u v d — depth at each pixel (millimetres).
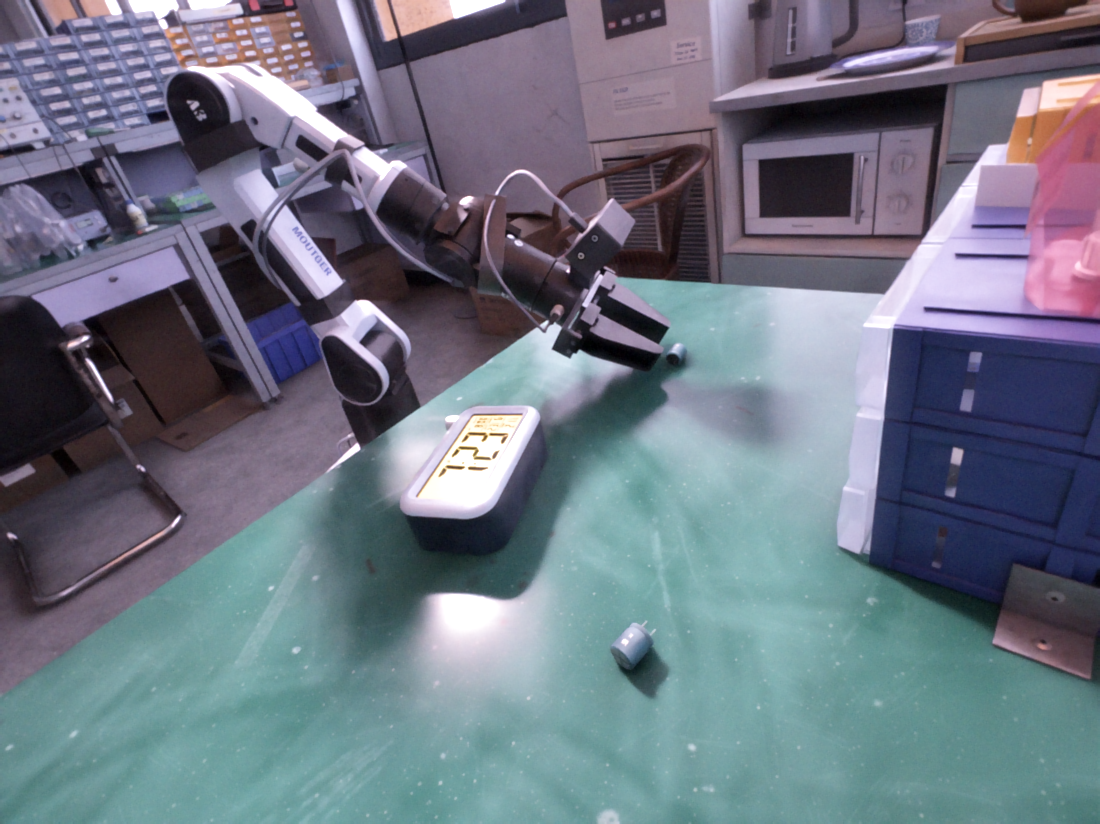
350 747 316
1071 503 258
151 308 2494
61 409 1643
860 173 1459
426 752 305
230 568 466
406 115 3104
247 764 320
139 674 392
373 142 3148
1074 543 266
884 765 256
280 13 2862
